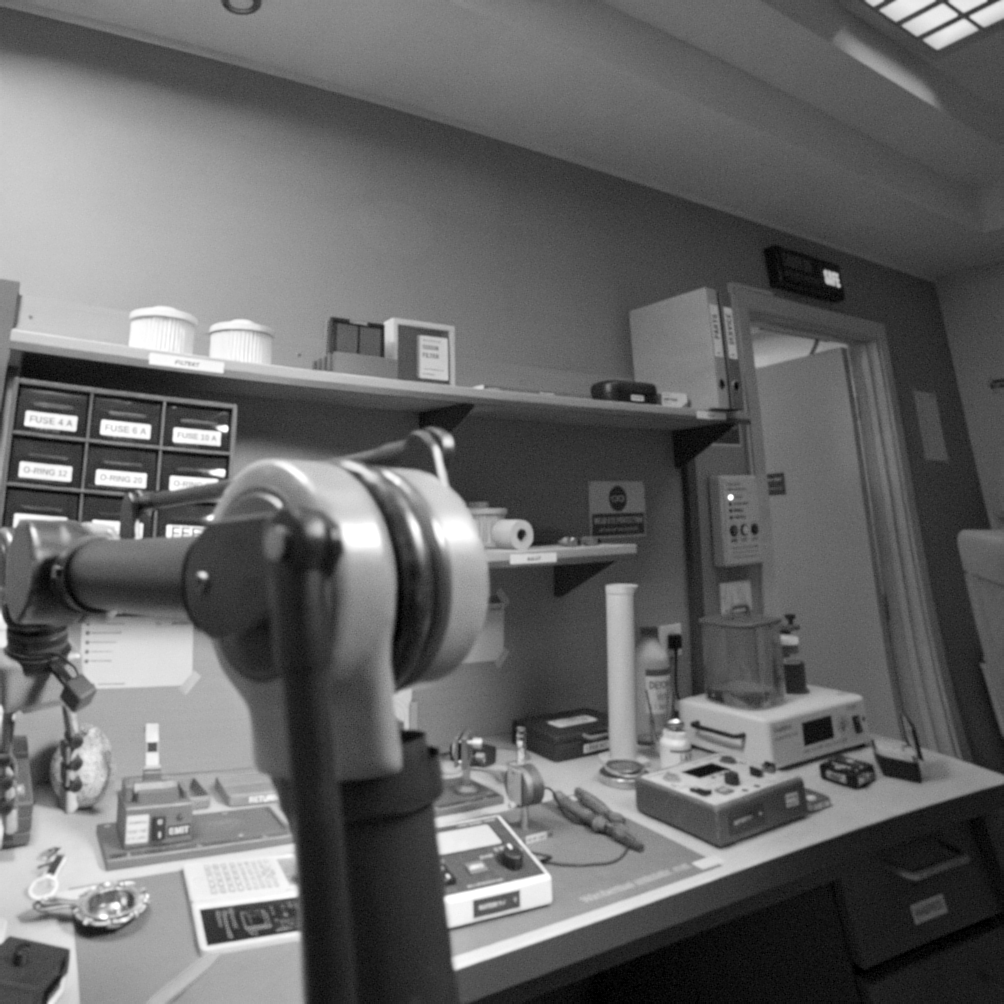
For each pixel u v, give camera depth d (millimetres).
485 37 1669
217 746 1253
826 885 1055
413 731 312
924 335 2990
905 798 1112
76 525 609
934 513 2626
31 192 1454
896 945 1048
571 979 787
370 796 257
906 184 2402
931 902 1109
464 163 1995
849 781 1144
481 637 1559
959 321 3060
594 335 2026
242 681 295
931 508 2626
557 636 1646
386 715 265
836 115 2247
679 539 1906
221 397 1472
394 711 267
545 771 1268
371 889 245
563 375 1884
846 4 2011
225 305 1574
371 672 272
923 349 2949
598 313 2057
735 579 2012
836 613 2649
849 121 2276
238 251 1624
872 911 1048
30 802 912
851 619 2586
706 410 1740
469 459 1685
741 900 928
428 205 1897
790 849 942
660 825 1018
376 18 1619
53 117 1521
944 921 1109
